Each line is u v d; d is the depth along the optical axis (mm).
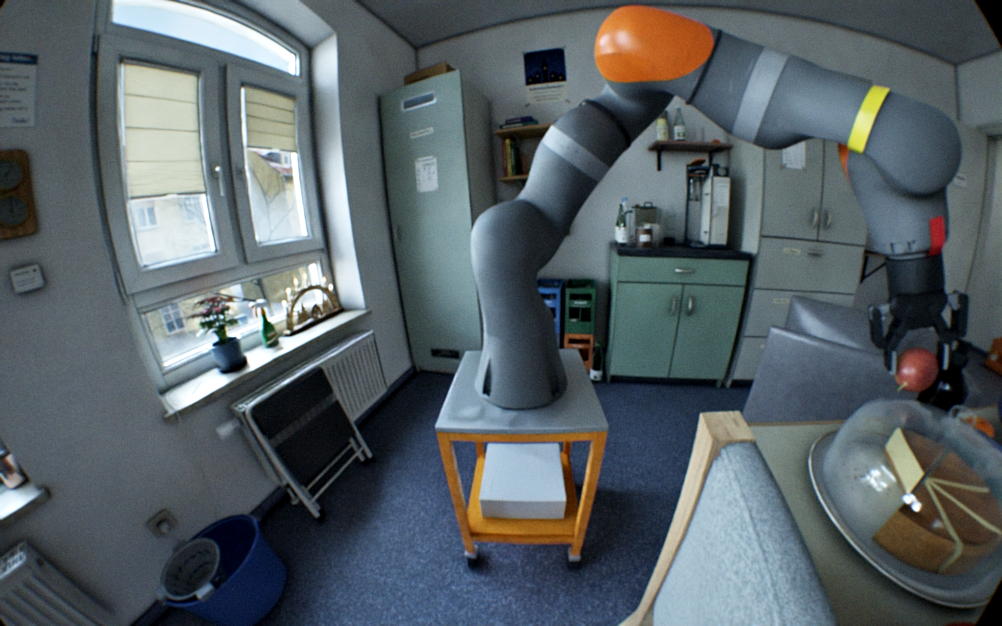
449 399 660
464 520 679
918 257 147
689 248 1427
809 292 1147
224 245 942
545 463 844
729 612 86
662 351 1567
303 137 1246
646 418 1401
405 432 1466
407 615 605
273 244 1180
